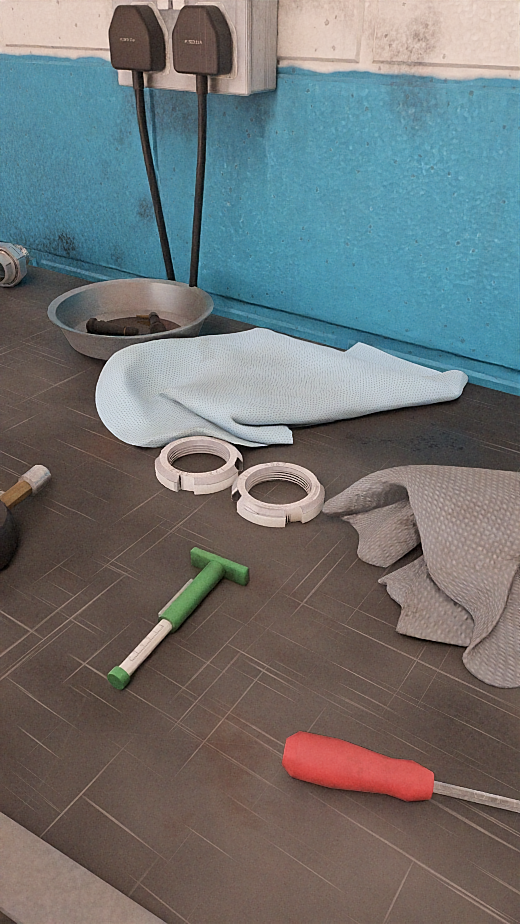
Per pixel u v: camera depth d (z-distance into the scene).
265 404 0.505
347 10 0.542
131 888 0.249
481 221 0.557
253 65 0.568
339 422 0.534
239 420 0.494
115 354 0.565
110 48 0.602
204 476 0.450
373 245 0.620
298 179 0.632
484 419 0.539
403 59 0.535
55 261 0.881
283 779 0.285
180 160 0.697
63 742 0.299
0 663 0.335
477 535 0.352
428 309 0.618
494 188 0.540
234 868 0.256
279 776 0.286
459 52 0.511
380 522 0.412
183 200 0.717
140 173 0.734
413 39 0.525
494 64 0.502
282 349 0.599
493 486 0.382
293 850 0.261
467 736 0.303
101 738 0.301
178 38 0.560
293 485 0.462
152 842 0.263
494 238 0.557
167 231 0.753
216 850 0.261
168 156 0.703
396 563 0.398
